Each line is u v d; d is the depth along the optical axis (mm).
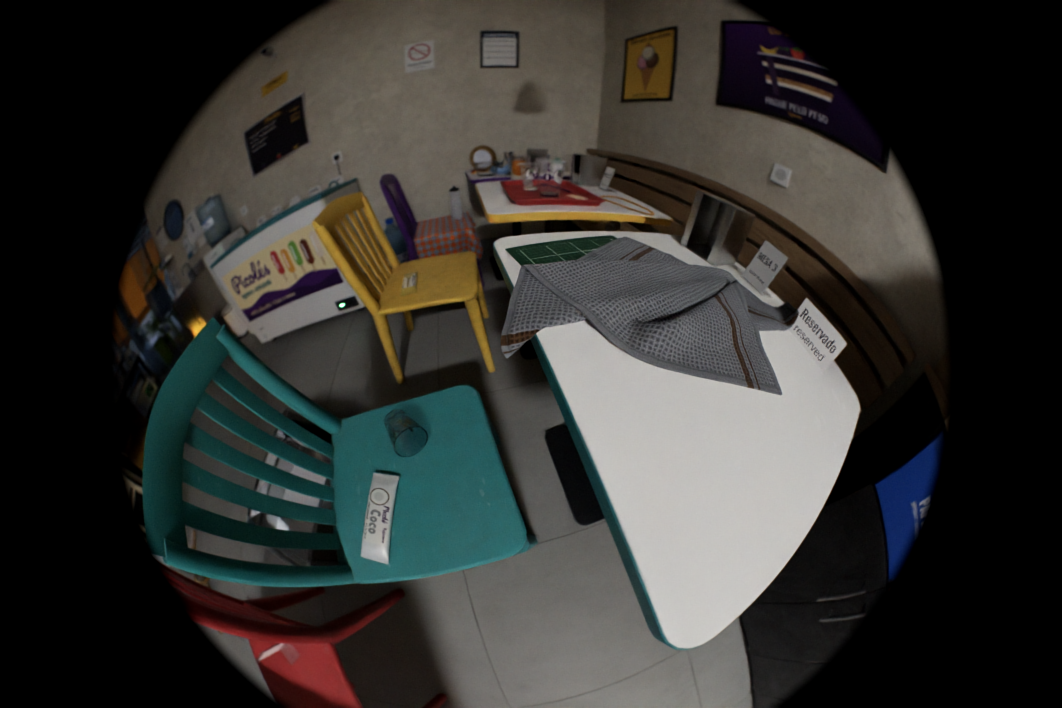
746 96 291
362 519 367
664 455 174
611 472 167
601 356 240
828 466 136
